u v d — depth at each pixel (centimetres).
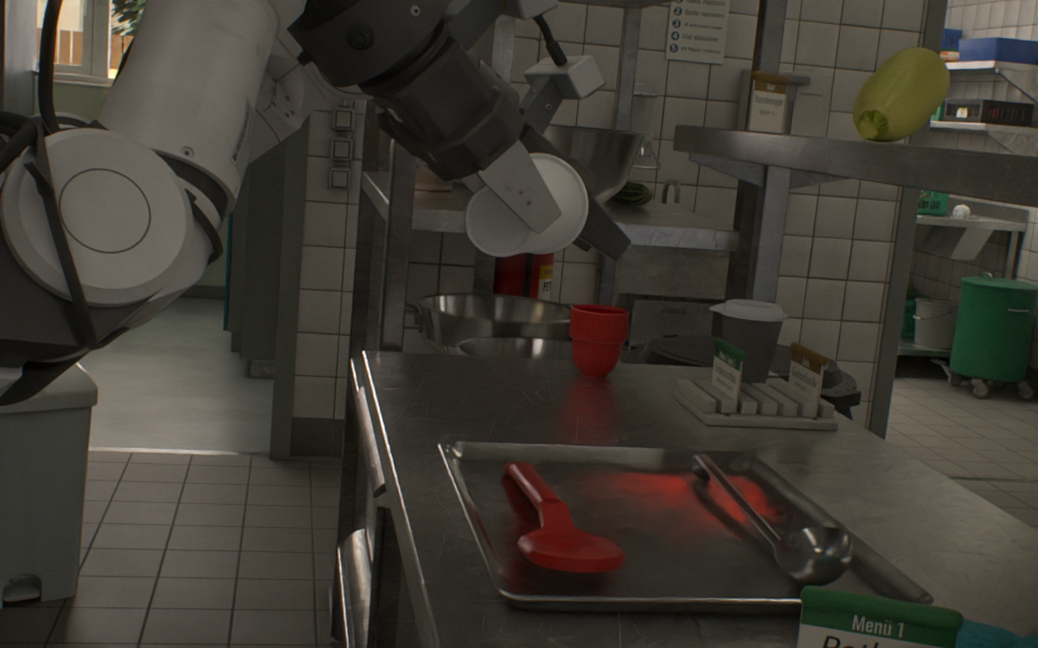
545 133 200.6
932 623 81.1
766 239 191.8
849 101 445.9
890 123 139.8
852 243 456.1
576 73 91.7
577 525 115.9
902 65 144.4
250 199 539.3
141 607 303.4
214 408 495.0
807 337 459.8
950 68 698.7
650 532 115.7
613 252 96.7
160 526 359.4
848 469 144.6
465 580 100.8
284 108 91.9
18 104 448.0
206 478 406.6
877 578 107.7
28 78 474.4
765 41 193.8
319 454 436.8
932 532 123.8
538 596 93.6
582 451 137.1
